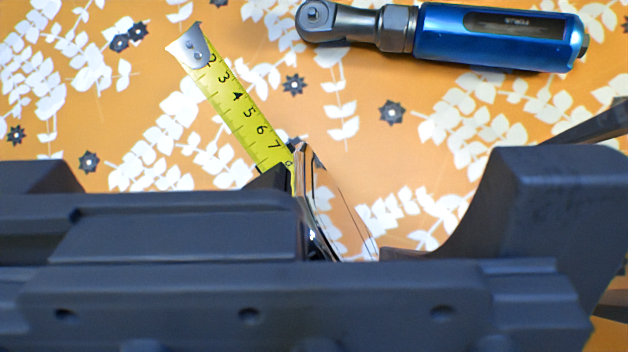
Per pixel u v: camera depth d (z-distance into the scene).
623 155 0.057
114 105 0.365
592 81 0.304
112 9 0.382
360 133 0.325
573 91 0.305
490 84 0.316
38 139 0.372
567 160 0.056
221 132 0.344
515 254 0.060
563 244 0.059
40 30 0.392
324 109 0.333
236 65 0.352
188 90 0.356
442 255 0.088
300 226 0.052
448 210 0.305
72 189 0.066
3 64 0.392
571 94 0.305
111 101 0.366
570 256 0.061
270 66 0.347
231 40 0.357
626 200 0.054
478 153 0.309
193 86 0.356
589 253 0.060
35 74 0.384
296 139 0.333
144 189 0.347
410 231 0.307
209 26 0.363
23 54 0.390
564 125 0.302
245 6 0.361
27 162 0.062
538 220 0.057
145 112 0.359
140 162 0.352
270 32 0.352
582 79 0.305
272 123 0.338
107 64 0.373
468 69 0.320
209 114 0.349
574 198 0.054
